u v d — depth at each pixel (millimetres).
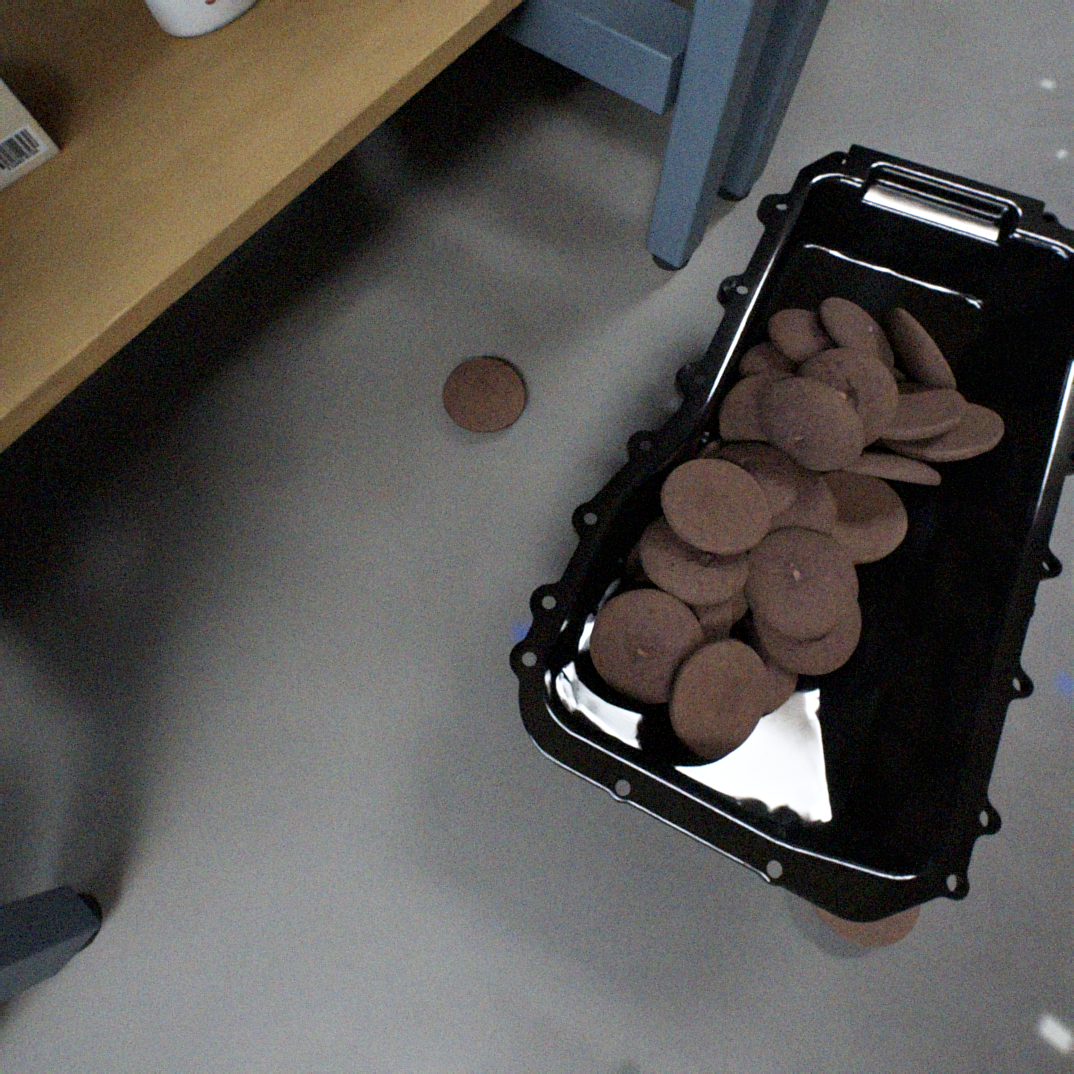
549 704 348
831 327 458
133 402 584
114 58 418
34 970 386
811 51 703
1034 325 451
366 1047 410
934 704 362
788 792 386
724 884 433
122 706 491
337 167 673
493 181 658
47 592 525
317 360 591
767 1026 406
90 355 347
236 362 594
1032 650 477
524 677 352
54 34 429
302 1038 413
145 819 462
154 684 495
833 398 391
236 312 614
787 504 420
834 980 413
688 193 518
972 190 455
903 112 667
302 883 444
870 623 428
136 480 557
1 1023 423
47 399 342
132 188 378
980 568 383
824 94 680
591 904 433
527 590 509
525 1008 414
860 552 428
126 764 476
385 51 410
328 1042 412
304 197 661
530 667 354
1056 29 699
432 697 483
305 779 467
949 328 496
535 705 347
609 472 541
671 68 429
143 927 439
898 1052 399
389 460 553
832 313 462
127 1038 417
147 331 611
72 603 521
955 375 487
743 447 450
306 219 650
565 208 641
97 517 546
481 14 423
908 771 355
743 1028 406
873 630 424
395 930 432
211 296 622
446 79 712
